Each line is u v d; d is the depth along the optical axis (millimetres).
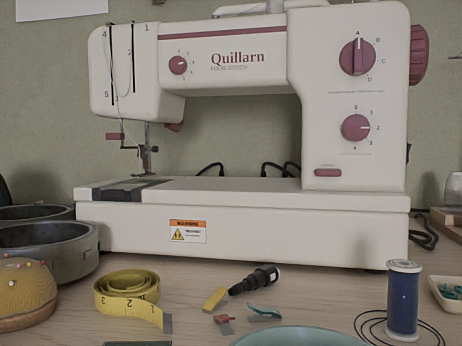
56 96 878
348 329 314
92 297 381
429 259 487
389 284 302
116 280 391
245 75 474
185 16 801
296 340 271
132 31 496
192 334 309
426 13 711
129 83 503
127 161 858
